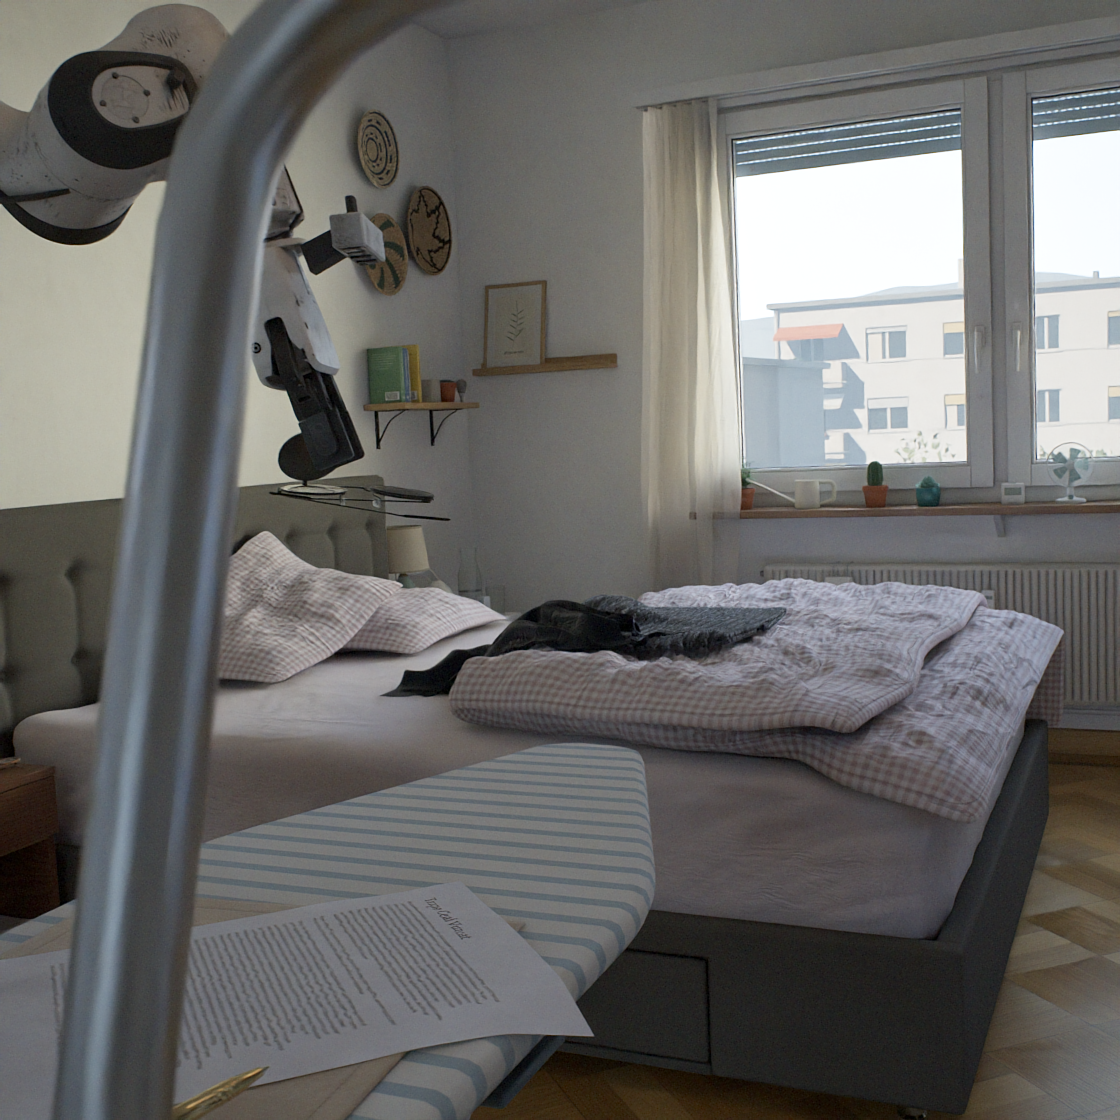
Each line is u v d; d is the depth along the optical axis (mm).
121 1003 263
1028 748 3359
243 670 3247
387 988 689
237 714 2931
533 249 5190
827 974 2207
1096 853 3537
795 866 2257
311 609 3505
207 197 288
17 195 1020
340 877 873
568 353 5178
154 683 272
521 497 5330
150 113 959
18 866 2861
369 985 693
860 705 2264
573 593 5284
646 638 2785
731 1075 2298
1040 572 4439
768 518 4756
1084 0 4307
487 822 981
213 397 284
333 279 4523
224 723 2845
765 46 4739
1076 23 4221
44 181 994
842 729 2182
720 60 4810
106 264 3552
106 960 264
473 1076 601
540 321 5171
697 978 2303
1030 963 2858
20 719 3039
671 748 2422
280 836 970
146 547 277
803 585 3765
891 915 2199
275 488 3924
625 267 5045
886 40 4570
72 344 3441
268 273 1009
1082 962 2850
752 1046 2276
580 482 5218
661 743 2412
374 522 4415
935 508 4511
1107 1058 2426
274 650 3297
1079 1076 2366
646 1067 2477
